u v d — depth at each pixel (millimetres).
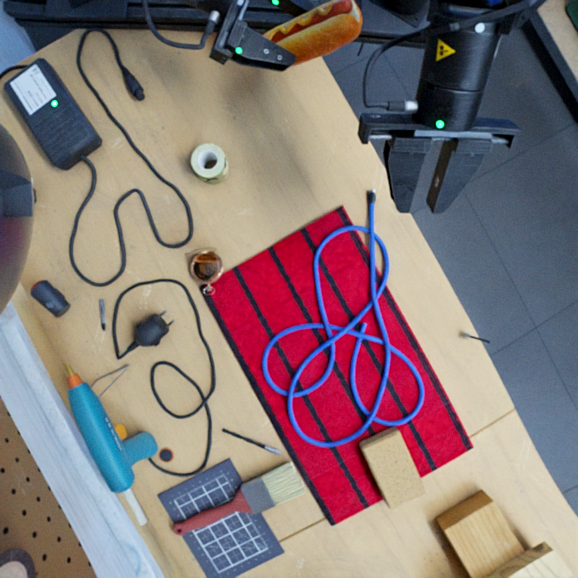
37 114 622
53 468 538
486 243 1564
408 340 653
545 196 1571
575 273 1561
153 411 653
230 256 662
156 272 661
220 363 656
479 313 1556
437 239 1565
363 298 655
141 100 664
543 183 1572
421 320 658
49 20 658
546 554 595
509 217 1568
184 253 662
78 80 671
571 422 1542
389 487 619
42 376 586
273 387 644
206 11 479
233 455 651
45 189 665
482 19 302
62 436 579
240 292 655
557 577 594
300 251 657
